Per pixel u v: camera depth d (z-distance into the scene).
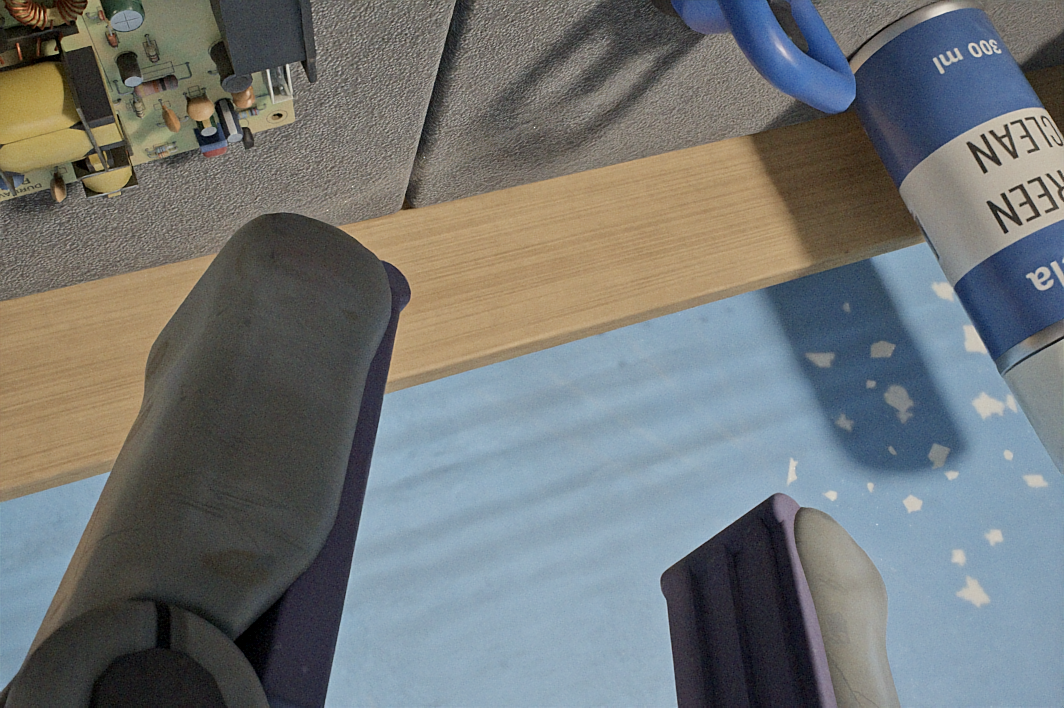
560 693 0.382
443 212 0.417
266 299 0.071
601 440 0.423
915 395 0.464
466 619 0.384
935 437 0.458
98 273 0.364
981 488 0.453
